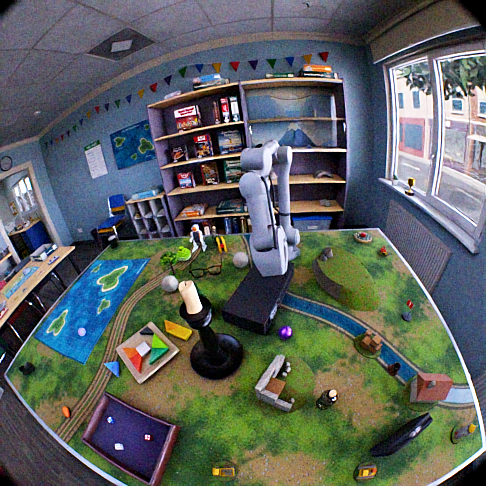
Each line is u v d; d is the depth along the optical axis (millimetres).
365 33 1028
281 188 733
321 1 680
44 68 728
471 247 643
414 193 1402
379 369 385
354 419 294
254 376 462
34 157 2384
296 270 814
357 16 759
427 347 370
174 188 2590
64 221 3414
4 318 812
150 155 2477
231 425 347
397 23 520
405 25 467
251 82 1584
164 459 245
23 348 487
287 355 502
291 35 1384
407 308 518
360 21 828
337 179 2064
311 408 353
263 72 1751
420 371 321
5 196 3378
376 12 585
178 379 469
